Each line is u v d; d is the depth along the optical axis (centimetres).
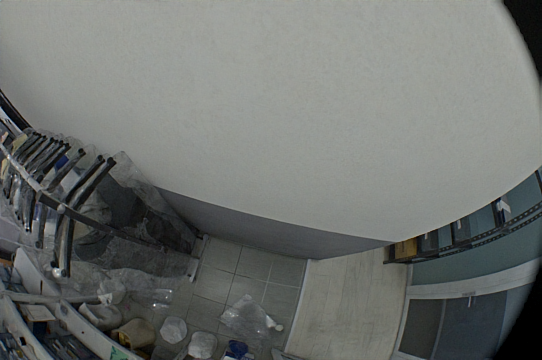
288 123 29.9
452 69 10.4
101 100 35.7
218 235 175.2
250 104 28.5
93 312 103.1
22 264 90.1
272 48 19.3
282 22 16.0
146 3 15.3
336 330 133.3
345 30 14.3
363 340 121.2
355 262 170.8
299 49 18.4
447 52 9.3
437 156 22.4
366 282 157.6
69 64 25.3
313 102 24.7
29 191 39.4
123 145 55.2
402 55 13.4
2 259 98.4
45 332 59.1
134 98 33.2
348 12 12.4
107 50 22.5
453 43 7.9
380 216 50.2
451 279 83.0
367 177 35.6
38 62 23.7
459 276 74.2
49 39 18.0
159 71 26.0
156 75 26.9
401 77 15.7
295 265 173.5
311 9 13.6
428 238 121.2
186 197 86.0
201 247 169.9
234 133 36.0
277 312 149.2
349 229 67.8
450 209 33.4
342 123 26.1
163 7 16.0
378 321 130.4
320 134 29.8
